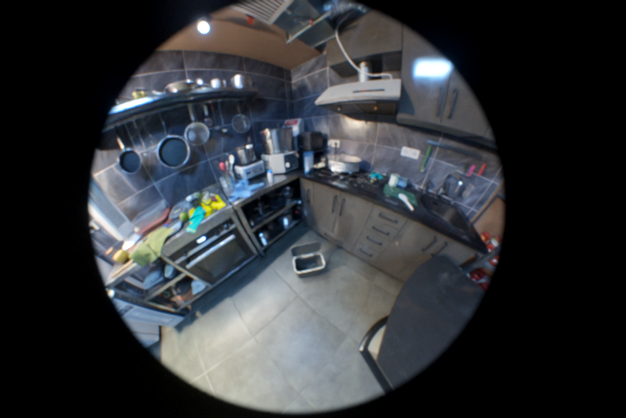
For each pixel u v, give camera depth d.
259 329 0.620
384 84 0.379
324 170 1.134
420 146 0.598
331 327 0.615
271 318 0.709
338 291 0.879
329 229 1.226
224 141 0.932
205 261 0.848
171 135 0.539
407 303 0.244
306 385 0.259
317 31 0.313
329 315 0.704
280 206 1.186
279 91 1.058
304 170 1.188
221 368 0.296
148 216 0.561
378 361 0.126
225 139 0.930
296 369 0.361
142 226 0.471
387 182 0.866
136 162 0.364
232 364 0.343
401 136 0.687
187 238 0.542
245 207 1.283
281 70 0.903
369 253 0.930
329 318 0.682
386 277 0.875
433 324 0.139
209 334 0.501
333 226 1.154
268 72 0.829
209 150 0.857
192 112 0.543
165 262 0.565
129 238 0.356
